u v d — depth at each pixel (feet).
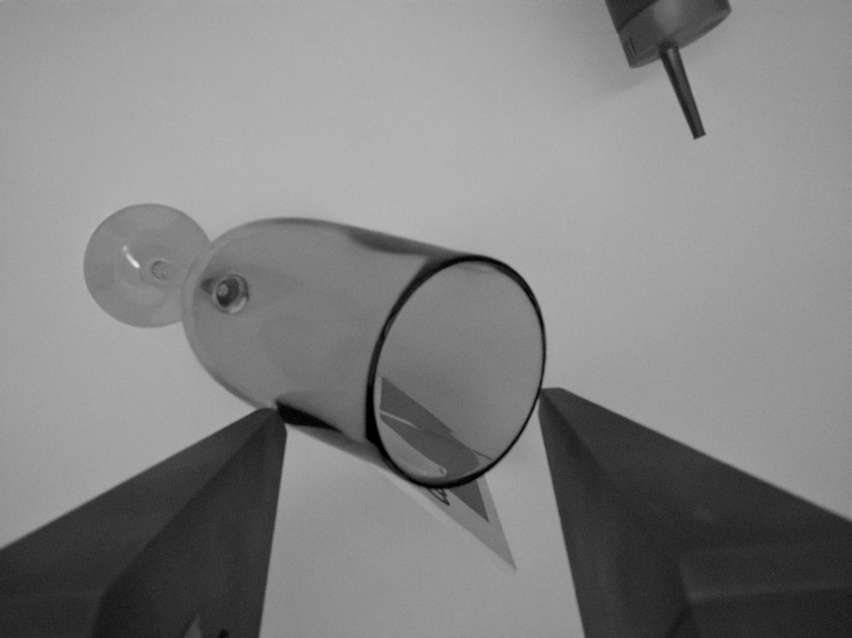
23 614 0.242
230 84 1.332
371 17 1.326
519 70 1.354
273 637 1.513
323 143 1.357
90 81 1.318
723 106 1.385
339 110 1.349
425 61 1.343
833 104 1.395
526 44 1.347
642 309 1.441
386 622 1.521
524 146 1.377
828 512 0.270
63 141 1.333
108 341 1.396
